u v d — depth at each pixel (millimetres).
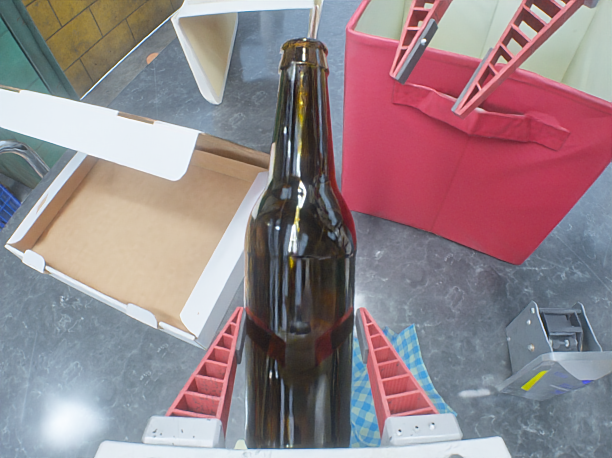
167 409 424
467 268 503
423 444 118
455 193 438
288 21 822
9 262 531
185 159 315
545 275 492
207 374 166
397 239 529
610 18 372
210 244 534
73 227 557
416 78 329
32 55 1170
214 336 468
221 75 691
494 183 396
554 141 318
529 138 328
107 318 483
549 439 387
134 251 532
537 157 341
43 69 1233
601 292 474
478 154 374
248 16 841
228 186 585
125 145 329
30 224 502
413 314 474
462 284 491
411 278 499
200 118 668
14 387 434
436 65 309
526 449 384
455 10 506
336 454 113
